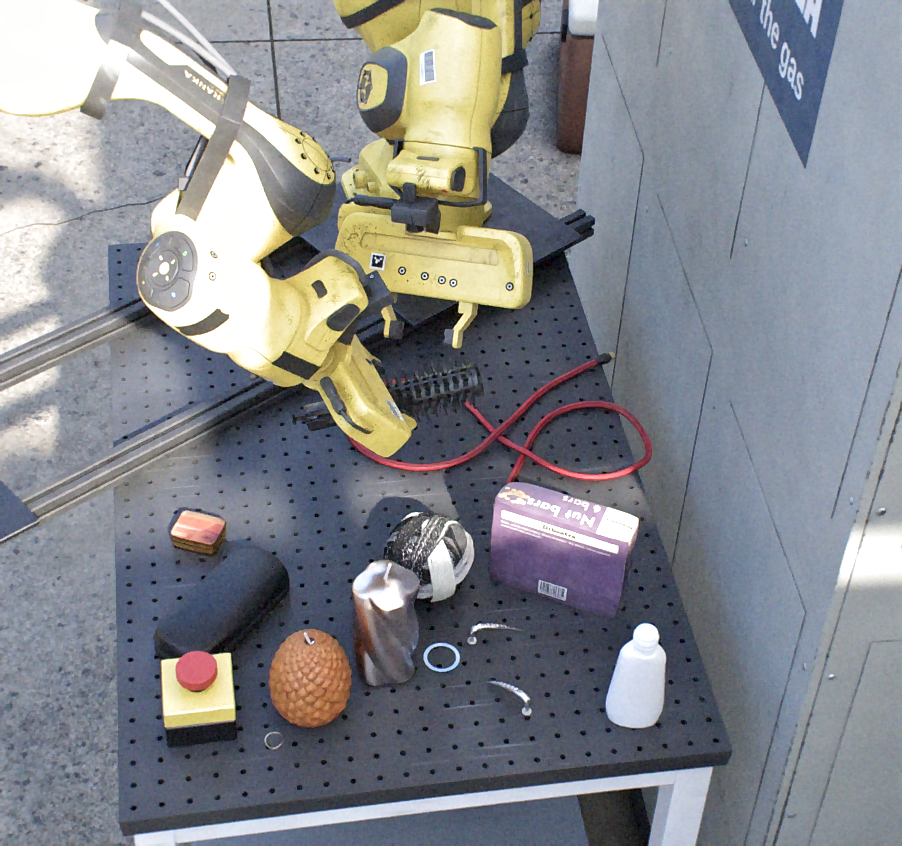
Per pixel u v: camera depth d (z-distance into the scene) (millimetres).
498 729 1721
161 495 1939
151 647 1780
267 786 1662
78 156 3674
